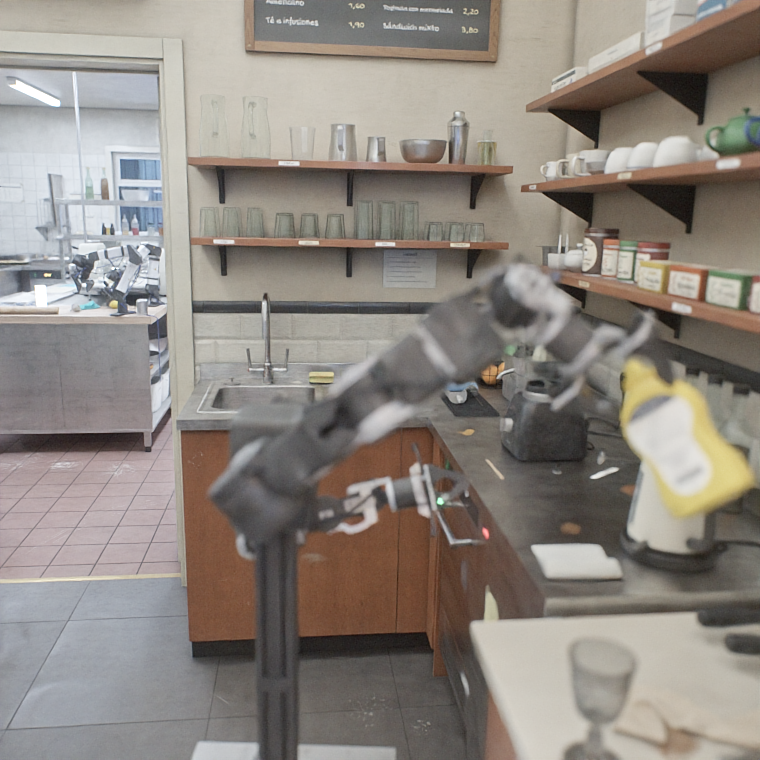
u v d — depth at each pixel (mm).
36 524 3572
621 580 1289
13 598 2885
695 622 1204
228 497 916
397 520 2425
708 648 1131
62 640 2610
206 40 2561
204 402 2434
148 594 2936
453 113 2586
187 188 2651
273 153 2669
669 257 2012
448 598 2232
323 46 2588
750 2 1274
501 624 1187
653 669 1075
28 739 2118
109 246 6576
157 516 3692
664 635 1164
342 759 1427
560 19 2676
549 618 1282
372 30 2603
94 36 2506
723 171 1362
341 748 1456
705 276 1498
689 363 1898
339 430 828
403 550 2454
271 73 2608
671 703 995
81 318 4418
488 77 2693
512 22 2660
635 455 1981
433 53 2634
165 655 2534
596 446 2054
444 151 2584
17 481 4130
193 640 2439
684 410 812
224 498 901
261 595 1114
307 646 2564
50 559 3214
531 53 2691
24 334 4423
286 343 2830
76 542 3384
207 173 2659
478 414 2351
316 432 843
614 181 1823
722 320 1362
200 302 2753
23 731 2150
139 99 7904
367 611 2487
